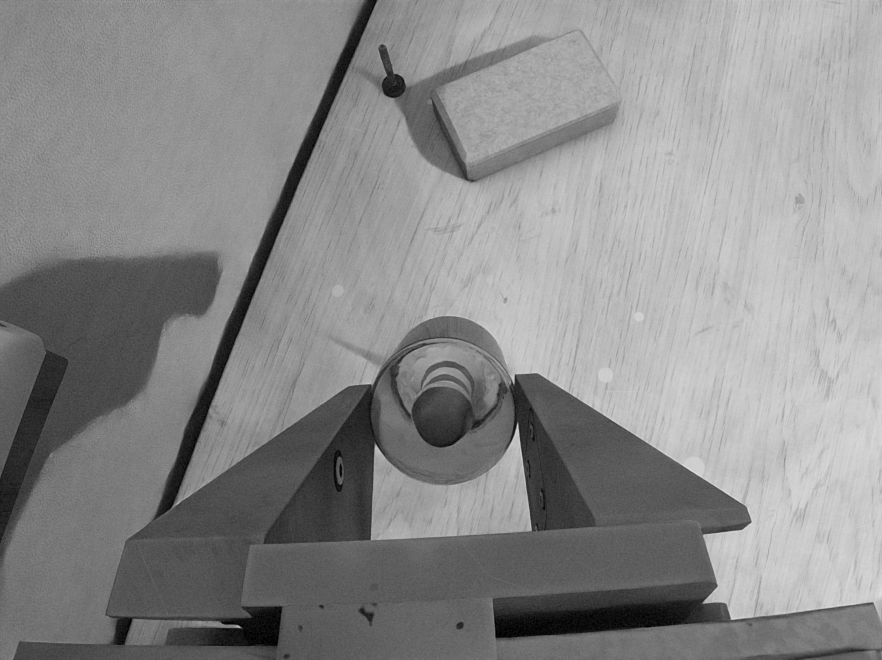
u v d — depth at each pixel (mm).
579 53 384
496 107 382
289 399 390
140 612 66
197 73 312
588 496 76
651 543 62
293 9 380
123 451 347
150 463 379
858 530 329
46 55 221
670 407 359
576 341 375
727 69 403
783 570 330
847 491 335
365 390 157
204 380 416
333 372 390
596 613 67
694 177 389
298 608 61
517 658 60
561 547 63
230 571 69
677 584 60
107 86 256
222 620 66
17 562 283
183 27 290
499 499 359
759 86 398
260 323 404
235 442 388
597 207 392
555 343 376
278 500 83
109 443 332
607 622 70
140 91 277
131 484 364
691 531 63
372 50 442
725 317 366
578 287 382
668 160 394
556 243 390
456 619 59
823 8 405
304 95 431
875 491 332
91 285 285
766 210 378
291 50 394
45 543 300
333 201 417
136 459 362
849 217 370
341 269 405
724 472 346
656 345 368
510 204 400
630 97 407
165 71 288
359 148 424
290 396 390
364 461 146
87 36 236
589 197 395
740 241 376
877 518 329
